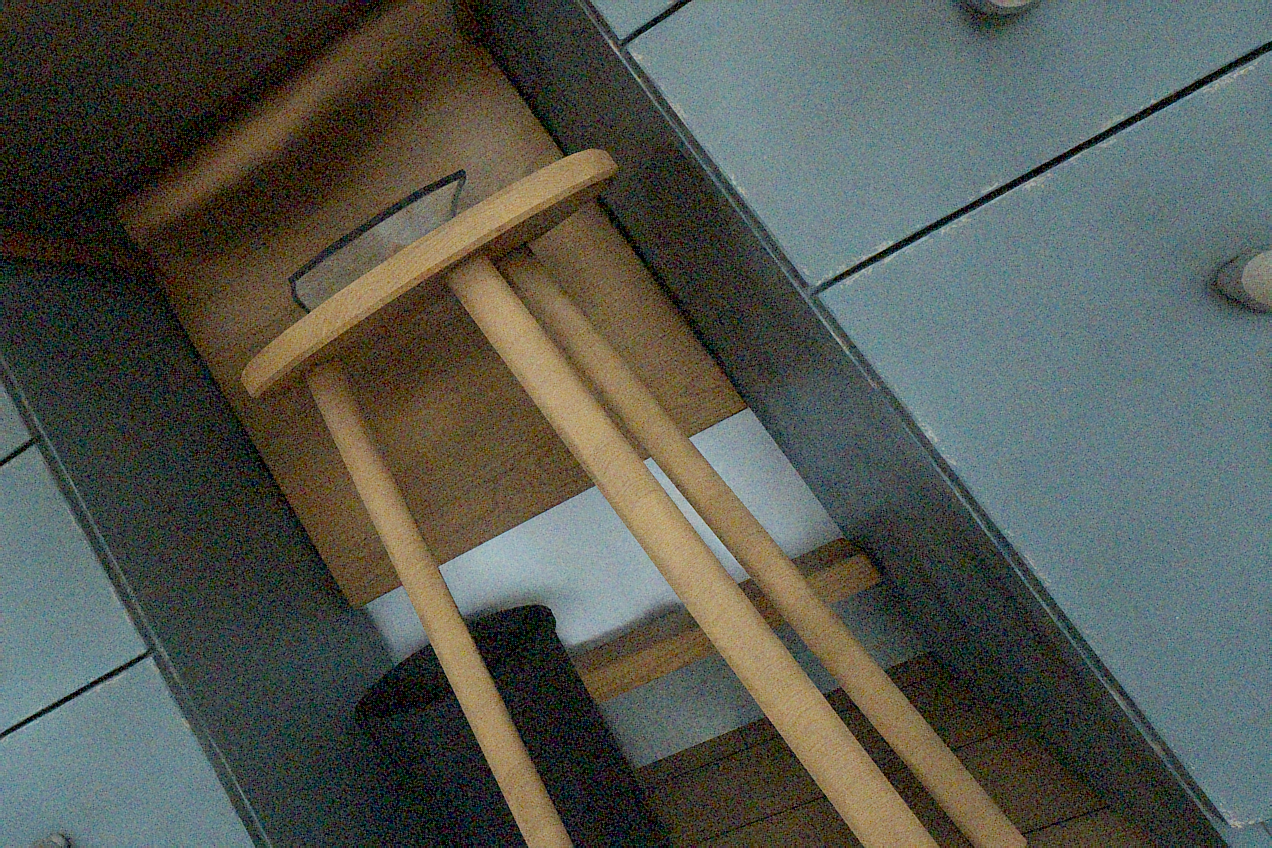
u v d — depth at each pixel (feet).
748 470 3.511
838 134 1.800
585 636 3.722
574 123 2.970
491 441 3.538
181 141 3.875
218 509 3.228
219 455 3.536
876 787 1.614
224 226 3.923
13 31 1.996
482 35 3.578
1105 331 1.661
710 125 1.878
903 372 1.767
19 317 2.793
